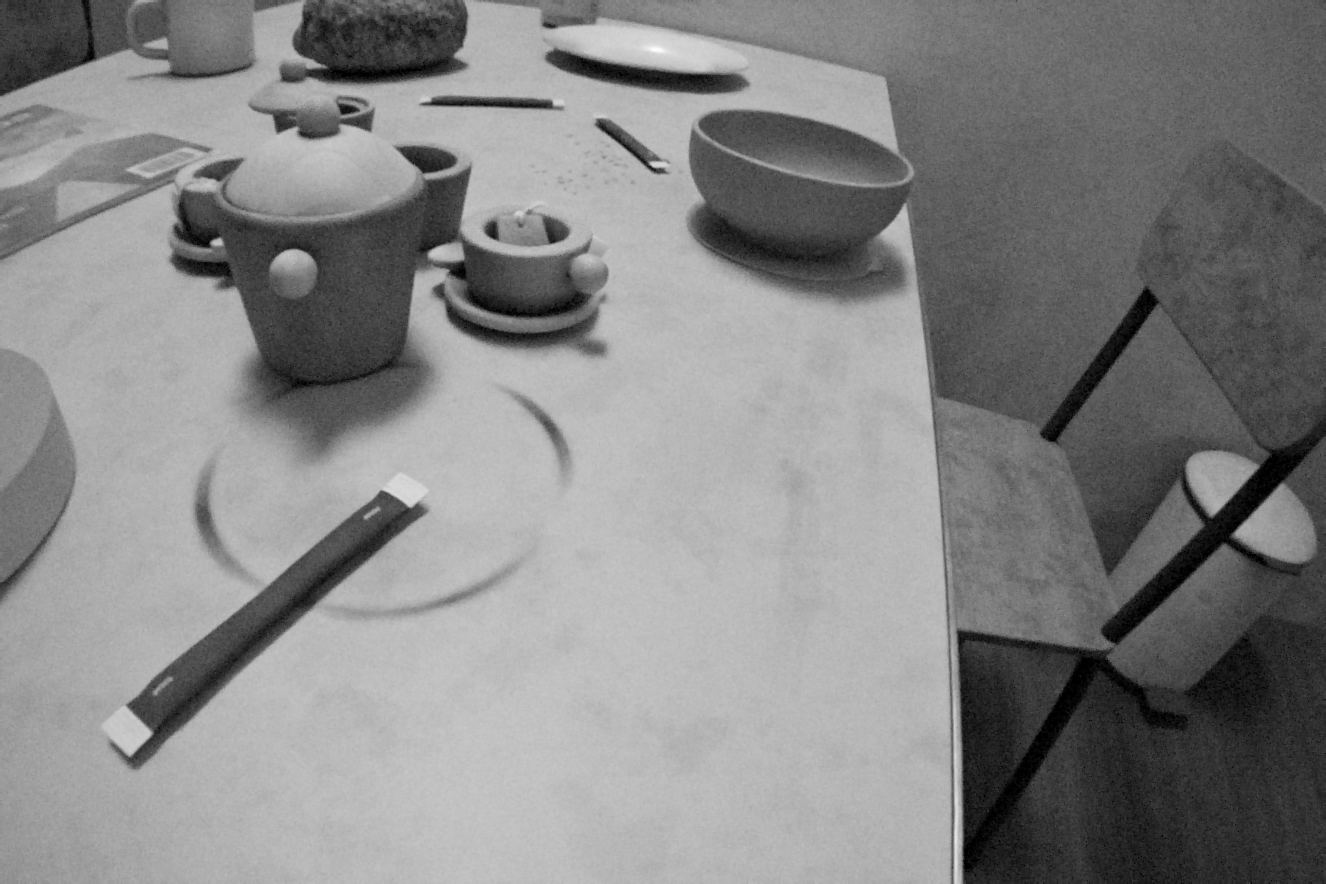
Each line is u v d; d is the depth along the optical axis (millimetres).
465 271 314
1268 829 936
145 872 128
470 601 201
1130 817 948
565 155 478
